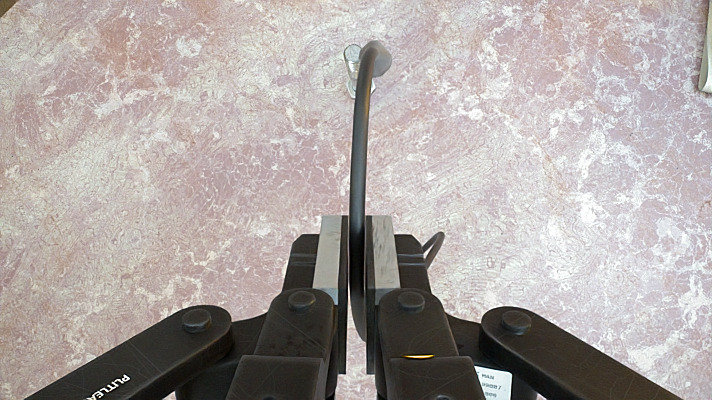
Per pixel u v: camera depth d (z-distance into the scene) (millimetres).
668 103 393
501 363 96
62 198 421
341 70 413
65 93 428
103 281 412
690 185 387
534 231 392
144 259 412
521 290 389
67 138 425
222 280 406
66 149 424
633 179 390
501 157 399
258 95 417
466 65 407
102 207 418
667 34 398
